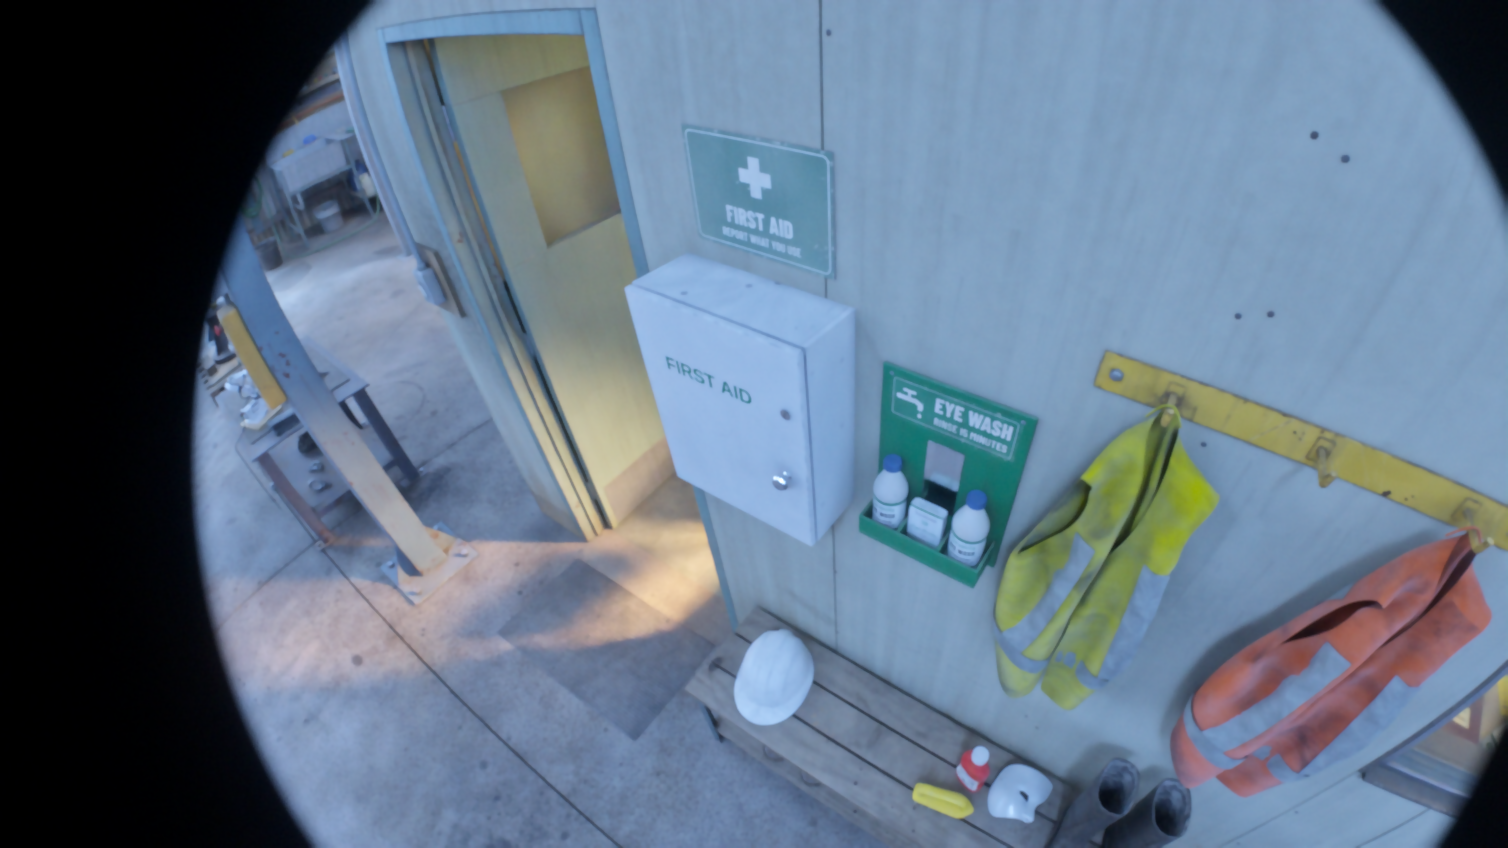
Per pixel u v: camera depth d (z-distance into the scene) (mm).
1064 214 711
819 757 1612
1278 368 681
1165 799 1300
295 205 5009
